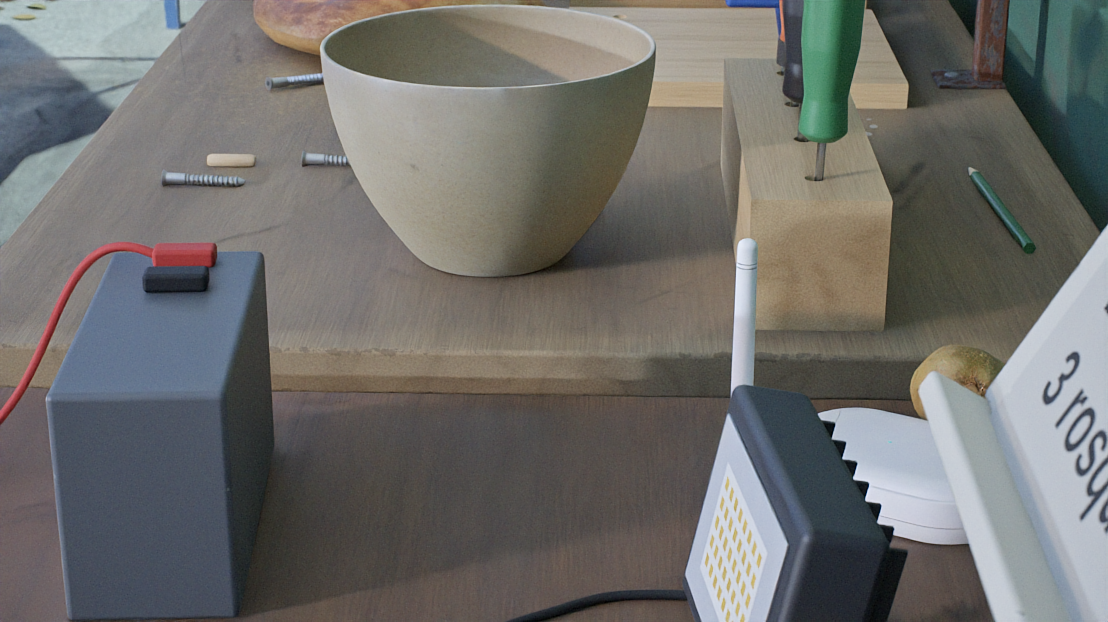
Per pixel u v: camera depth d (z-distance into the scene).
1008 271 1.110
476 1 1.506
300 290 1.081
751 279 0.859
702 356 1.003
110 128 1.359
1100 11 1.307
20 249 1.139
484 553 0.812
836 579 0.589
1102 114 1.298
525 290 1.082
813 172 1.046
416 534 0.826
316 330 1.029
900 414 0.936
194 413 0.730
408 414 0.935
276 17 1.507
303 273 1.105
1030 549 0.457
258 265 0.852
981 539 0.456
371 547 0.816
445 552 0.812
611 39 1.145
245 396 0.789
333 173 1.269
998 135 1.348
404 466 0.885
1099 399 0.474
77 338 0.775
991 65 1.459
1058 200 1.223
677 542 0.821
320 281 1.094
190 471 0.739
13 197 3.595
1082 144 1.352
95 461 0.736
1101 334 0.491
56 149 3.860
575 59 1.165
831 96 1.006
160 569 0.753
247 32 1.604
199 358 0.757
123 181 1.253
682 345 1.012
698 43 1.502
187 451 0.736
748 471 0.643
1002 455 0.506
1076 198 1.227
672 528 0.832
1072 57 1.385
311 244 1.148
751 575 0.622
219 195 1.229
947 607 0.773
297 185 1.247
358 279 1.097
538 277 1.100
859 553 0.586
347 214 1.196
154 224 1.179
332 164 1.279
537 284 1.090
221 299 0.813
